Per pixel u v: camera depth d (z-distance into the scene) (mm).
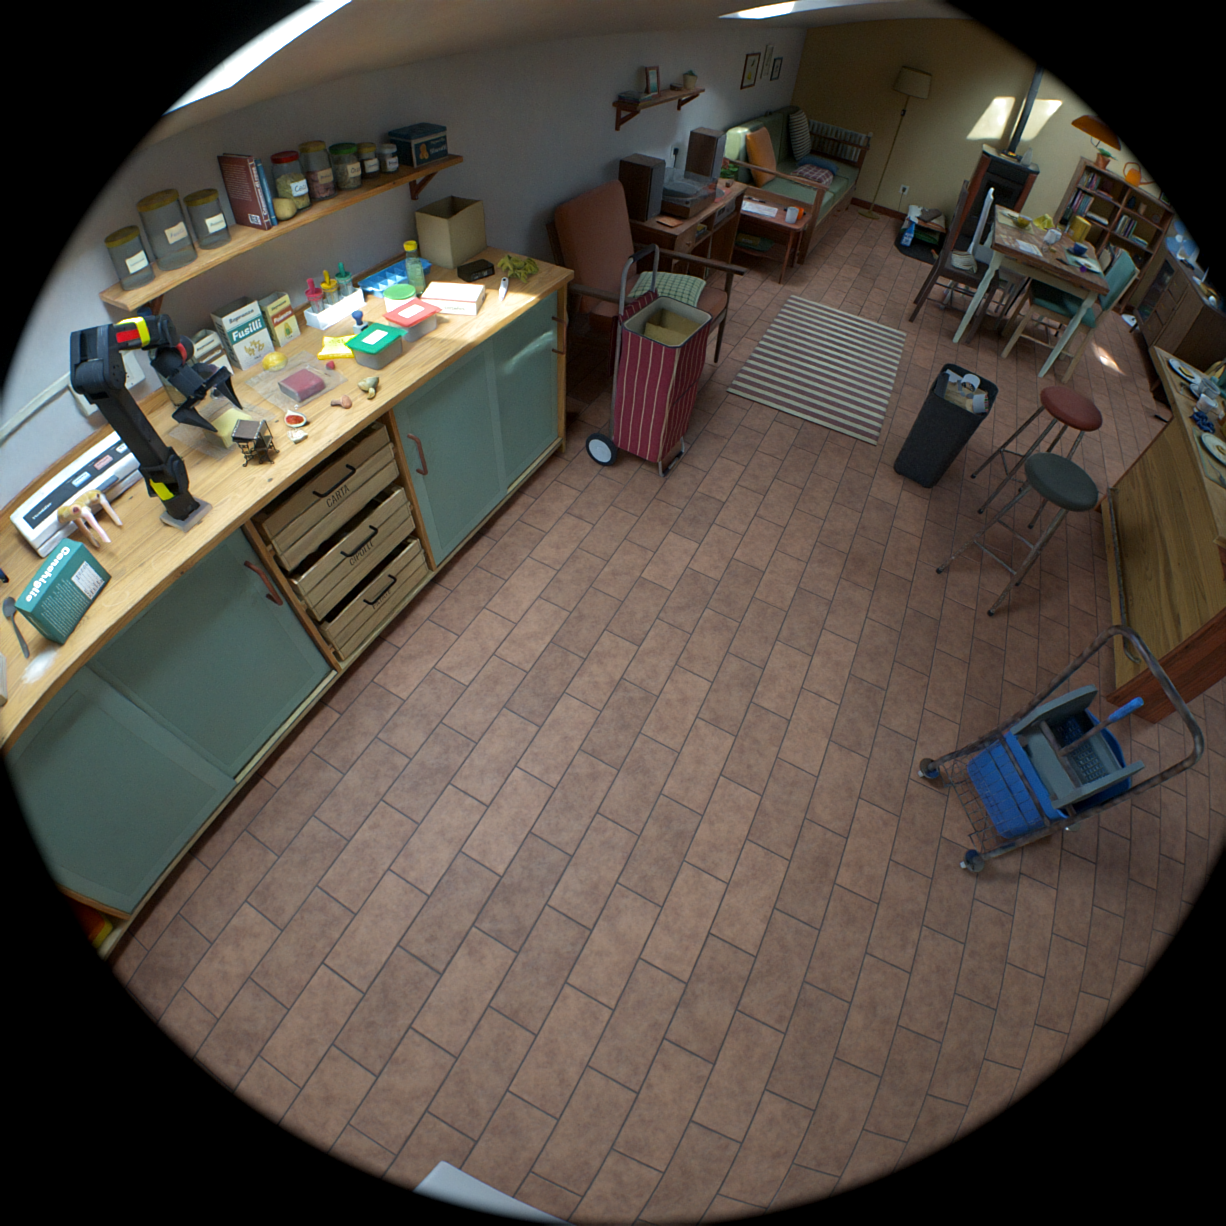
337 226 1686
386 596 1920
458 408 1848
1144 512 2395
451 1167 1067
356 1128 1162
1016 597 2448
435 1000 1385
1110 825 1819
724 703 2006
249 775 1611
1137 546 2357
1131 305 4957
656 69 2741
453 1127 1204
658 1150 1213
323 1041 1284
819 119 5239
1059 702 1321
